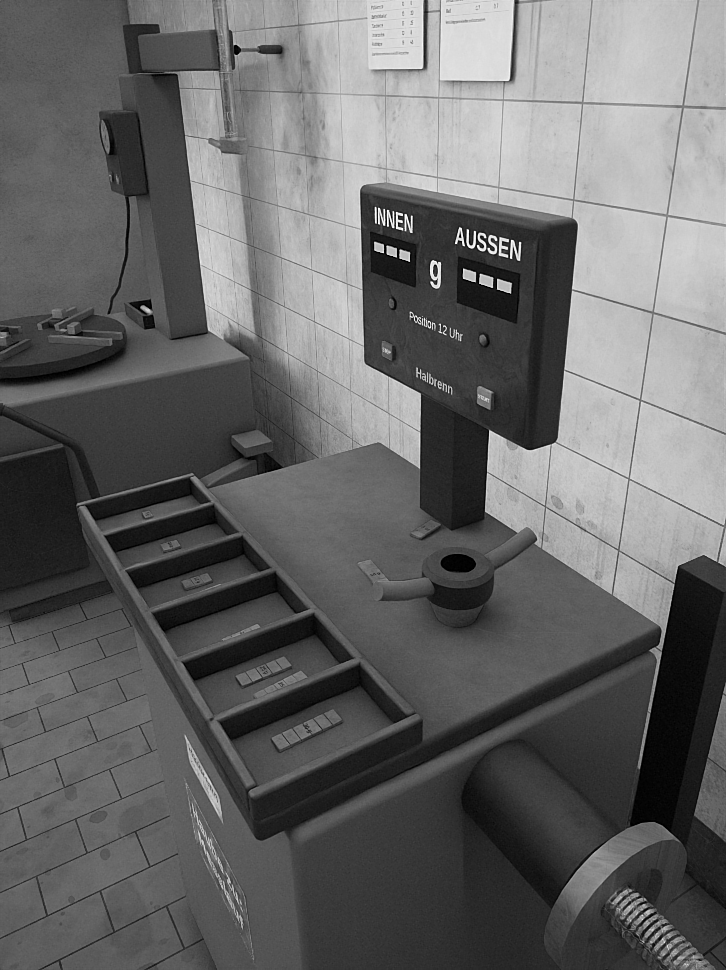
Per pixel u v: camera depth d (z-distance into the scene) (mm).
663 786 1168
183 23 2615
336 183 2049
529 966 1089
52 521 2245
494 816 799
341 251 2117
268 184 2386
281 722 820
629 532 1476
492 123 1507
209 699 852
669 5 1139
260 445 2405
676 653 1077
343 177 2012
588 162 1336
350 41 1834
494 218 888
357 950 856
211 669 883
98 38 3014
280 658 901
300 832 741
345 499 1233
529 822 770
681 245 1224
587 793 982
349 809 763
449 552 959
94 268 3327
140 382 2252
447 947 953
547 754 899
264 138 2330
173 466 2407
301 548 1112
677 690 1093
